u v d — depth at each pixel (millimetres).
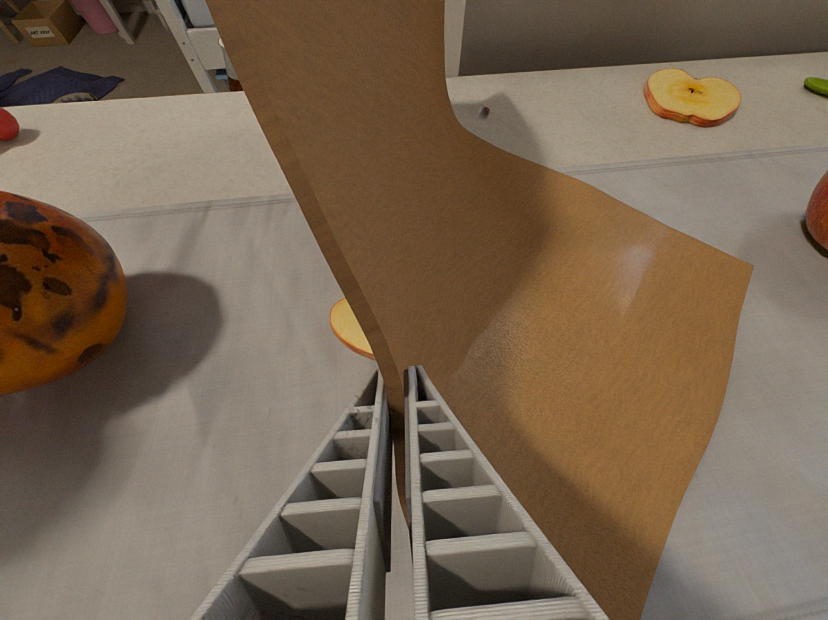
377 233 102
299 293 167
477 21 288
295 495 55
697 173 219
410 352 113
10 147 230
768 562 112
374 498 53
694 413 127
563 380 138
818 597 108
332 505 52
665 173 219
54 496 121
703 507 121
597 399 134
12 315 103
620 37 316
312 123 73
